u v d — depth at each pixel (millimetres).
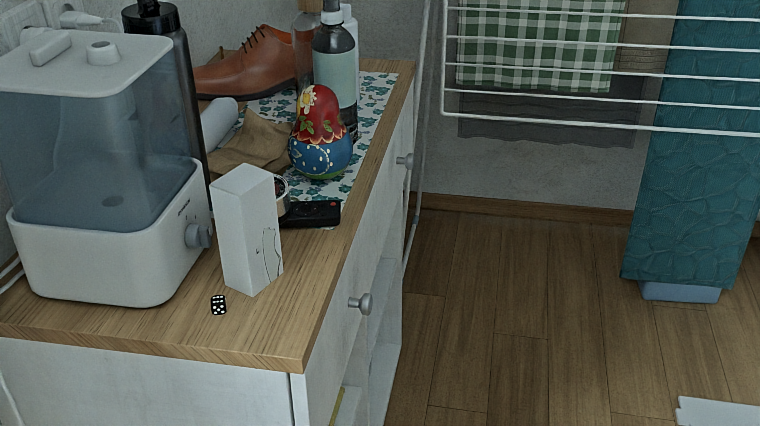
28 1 890
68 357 822
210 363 785
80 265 782
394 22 2129
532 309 2014
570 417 1699
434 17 1958
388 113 1221
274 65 1267
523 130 2067
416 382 1794
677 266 1897
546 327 1953
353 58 1043
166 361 796
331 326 880
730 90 1628
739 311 2000
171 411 841
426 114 2156
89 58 725
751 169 1722
